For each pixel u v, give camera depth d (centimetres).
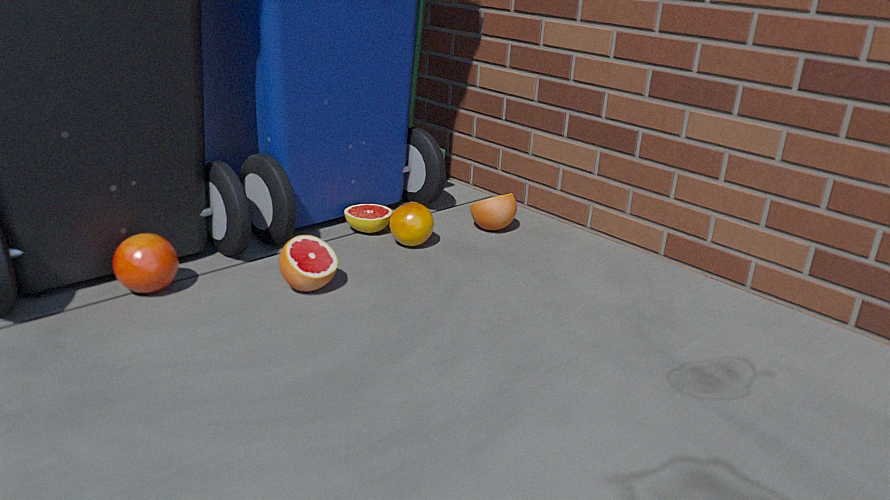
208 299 135.6
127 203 136.5
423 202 184.6
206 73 167.4
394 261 155.5
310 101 155.9
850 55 126.1
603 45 162.2
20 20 114.8
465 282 147.7
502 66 186.3
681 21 147.4
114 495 88.2
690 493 93.5
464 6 191.2
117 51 126.2
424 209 160.2
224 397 107.6
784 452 102.1
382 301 138.3
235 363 116.2
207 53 164.3
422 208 160.1
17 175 122.1
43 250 129.1
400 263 154.7
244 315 130.7
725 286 152.0
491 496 91.2
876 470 99.5
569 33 168.2
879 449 103.8
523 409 108.5
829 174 133.7
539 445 100.9
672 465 98.4
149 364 114.7
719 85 144.7
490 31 185.9
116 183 133.8
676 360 123.6
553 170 181.2
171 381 110.8
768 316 140.3
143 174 136.7
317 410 105.8
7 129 118.8
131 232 139.0
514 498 91.1
